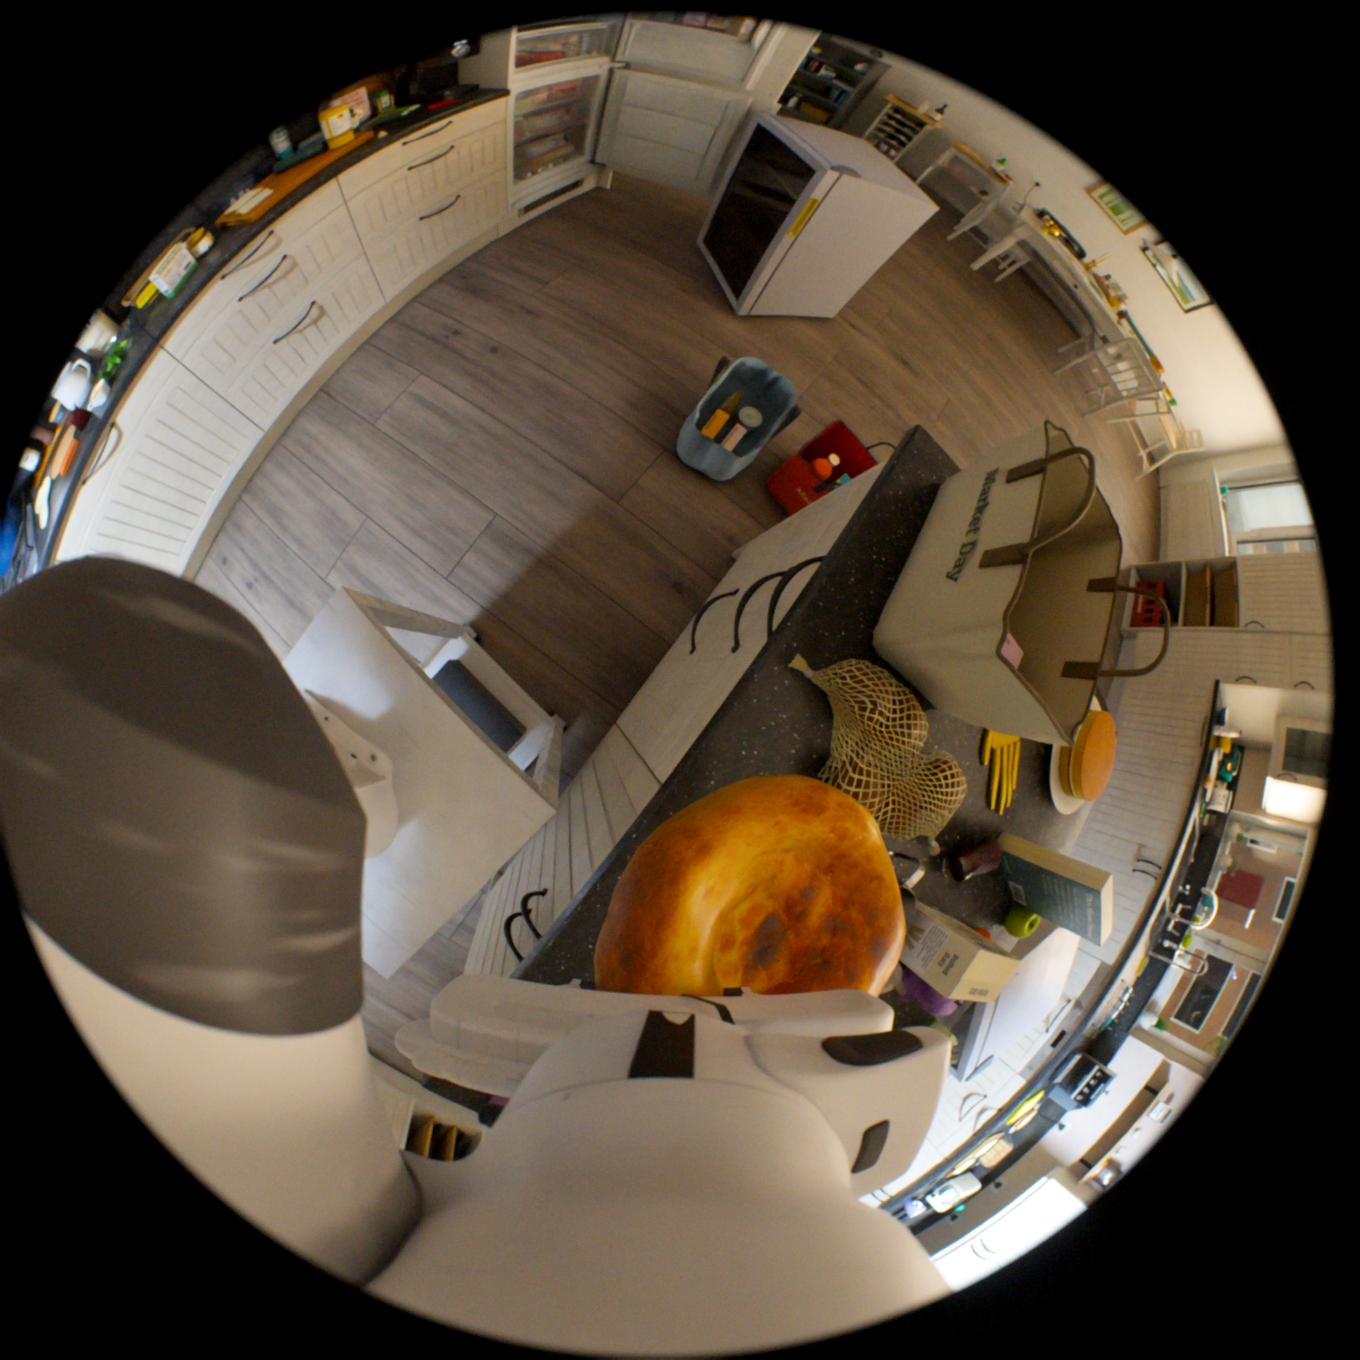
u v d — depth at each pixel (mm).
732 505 1467
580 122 785
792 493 1363
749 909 269
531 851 1109
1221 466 1258
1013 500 382
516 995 179
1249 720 846
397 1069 1351
